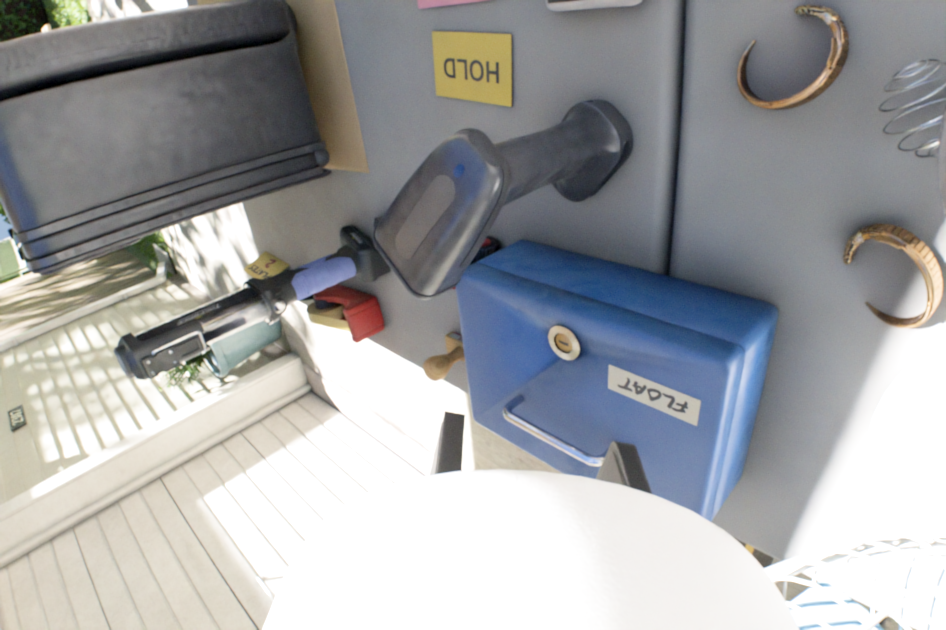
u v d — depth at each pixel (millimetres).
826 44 284
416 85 547
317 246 879
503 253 502
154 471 2967
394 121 598
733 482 436
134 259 6474
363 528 63
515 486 65
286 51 586
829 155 309
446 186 310
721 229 382
